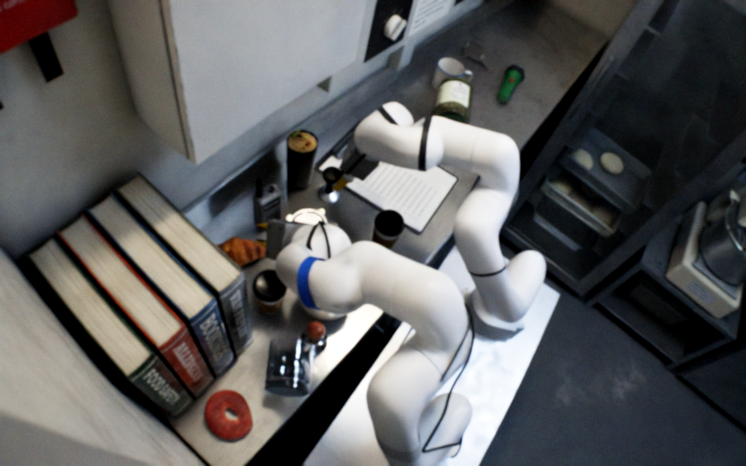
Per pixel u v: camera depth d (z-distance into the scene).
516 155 0.781
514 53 1.630
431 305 0.559
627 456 1.792
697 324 2.167
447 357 0.594
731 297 1.620
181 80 0.503
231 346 0.845
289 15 0.585
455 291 0.578
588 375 1.974
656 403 1.951
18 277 0.506
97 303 0.585
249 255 0.969
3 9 0.370
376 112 0.868
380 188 1.166
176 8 0.429
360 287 0.630
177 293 0.617
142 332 0.583
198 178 0.912
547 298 1.214
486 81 1.498
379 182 1.175
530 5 1.878
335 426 0.946
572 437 1.805
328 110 1.169
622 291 2.150
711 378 1.882
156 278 0.623
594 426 1.846
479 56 1.571
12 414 0.147
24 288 0.481
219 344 0.747
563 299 2.169
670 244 1.893
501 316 0.877
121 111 0.635
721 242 1.573
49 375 0.258
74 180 0.634
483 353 1.097
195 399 0.823
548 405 1.867
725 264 1.571
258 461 1.111
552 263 2.122
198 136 0.594
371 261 0.631
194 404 0.818
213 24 0.486
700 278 1.654
